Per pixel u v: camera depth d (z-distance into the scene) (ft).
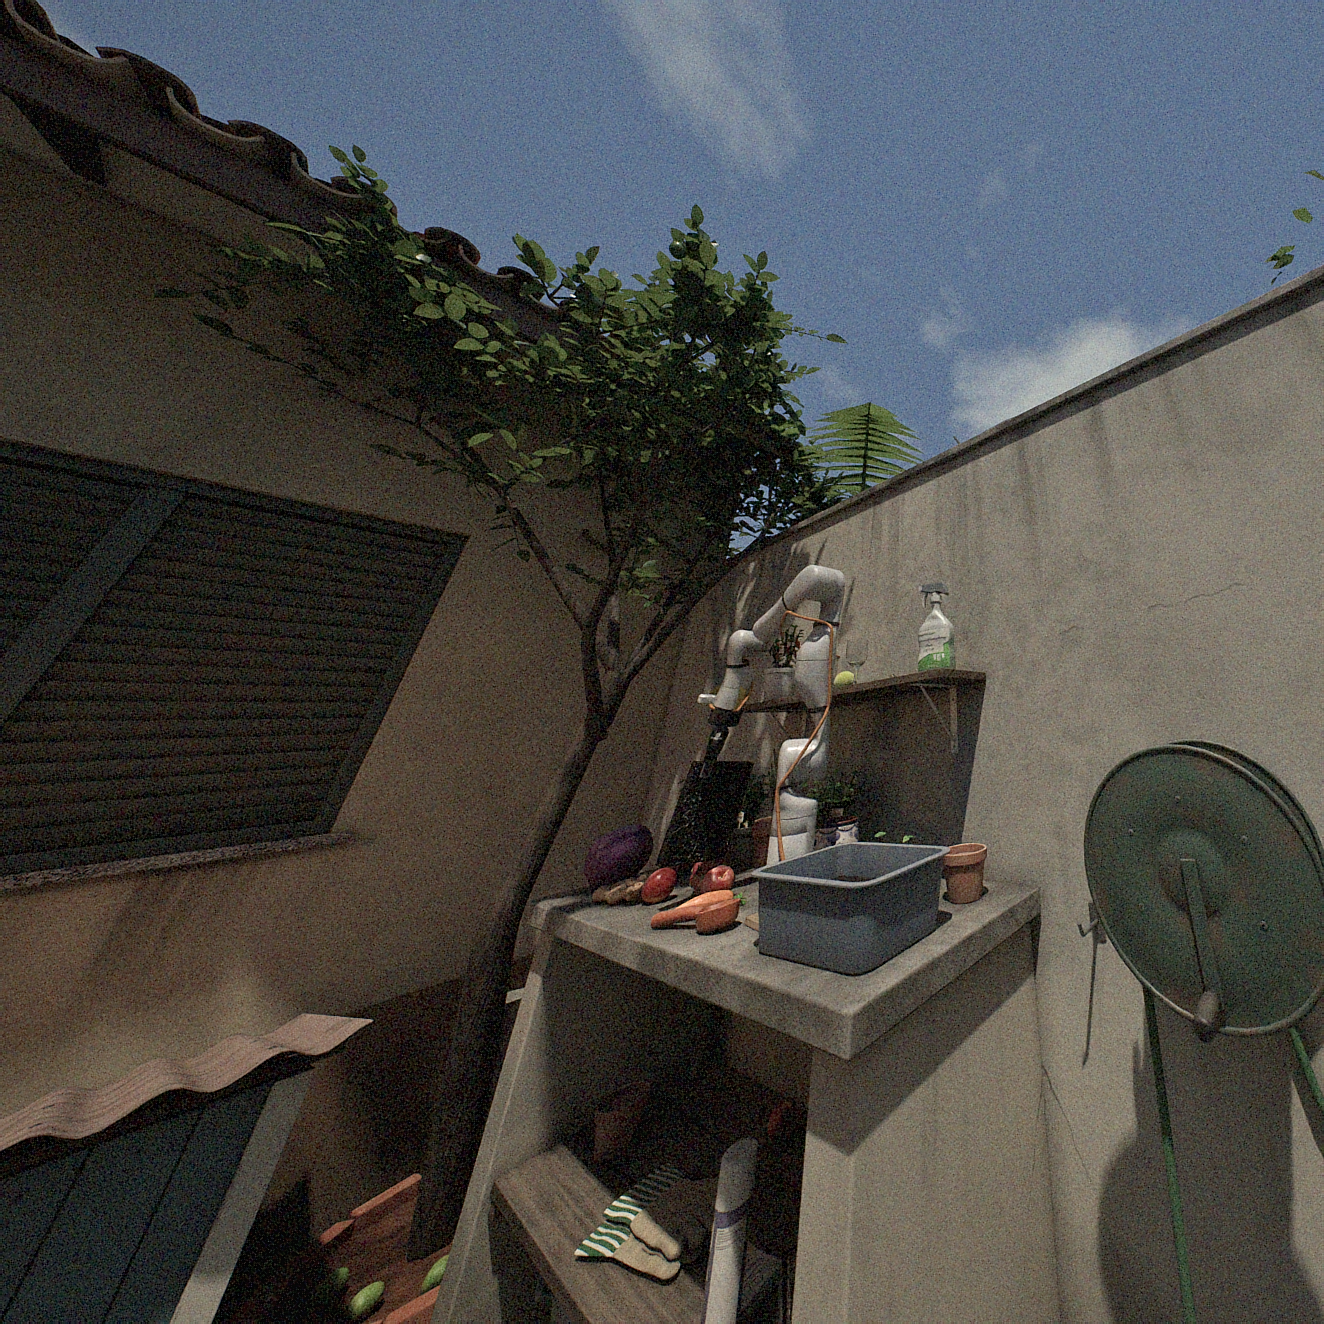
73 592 3.910
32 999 3.361
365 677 5.044
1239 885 2.062
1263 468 3.255
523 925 5.390
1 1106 3.206
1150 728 3.133
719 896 3.226
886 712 4.556
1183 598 3.283
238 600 4.567
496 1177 3.239
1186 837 2.231
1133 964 2.194
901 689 4.131
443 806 5.146
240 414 4.757
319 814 4.557
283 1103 2.678
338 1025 3.081
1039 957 3.072
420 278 4.954
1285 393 3.335
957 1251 2.065
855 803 4.410
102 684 3.919
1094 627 3.597
